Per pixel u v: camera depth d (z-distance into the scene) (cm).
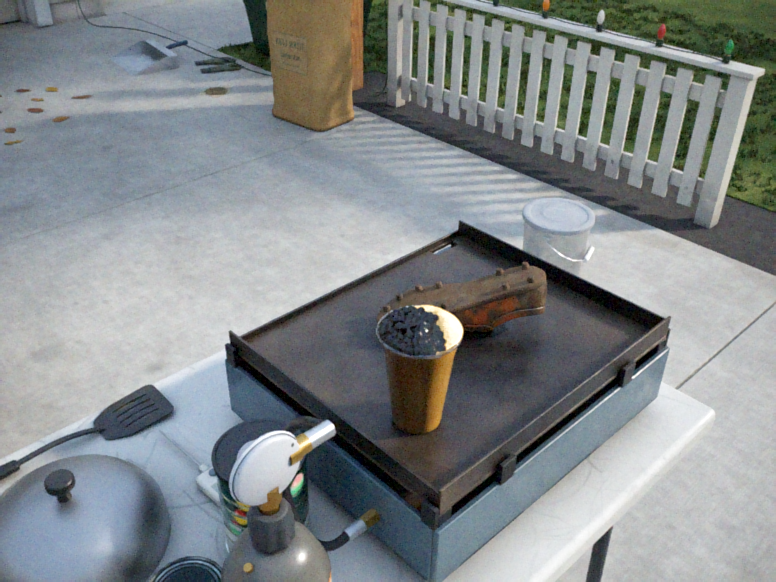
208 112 409.7
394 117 410.0
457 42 374.8
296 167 354.7
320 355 101.5
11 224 308.0
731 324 257.6
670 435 108.9
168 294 268.5
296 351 102.1
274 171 350.9
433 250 124.0
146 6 588.6
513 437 85.2
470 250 124.1
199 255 290.1
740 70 281.1
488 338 104.9
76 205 321.8
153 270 281.1
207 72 463.2
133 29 536.4
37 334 248.8
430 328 83.0
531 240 267.5
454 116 394.5
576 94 337.0
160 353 241.5
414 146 375.8
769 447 210.7
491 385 96.9
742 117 290.2
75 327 252.2
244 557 68.3
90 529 85.6
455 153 369.5
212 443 106.6
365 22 467.5
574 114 341.6
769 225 316.8
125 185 337.6
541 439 104.0
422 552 84.5
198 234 303.0
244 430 88.9
